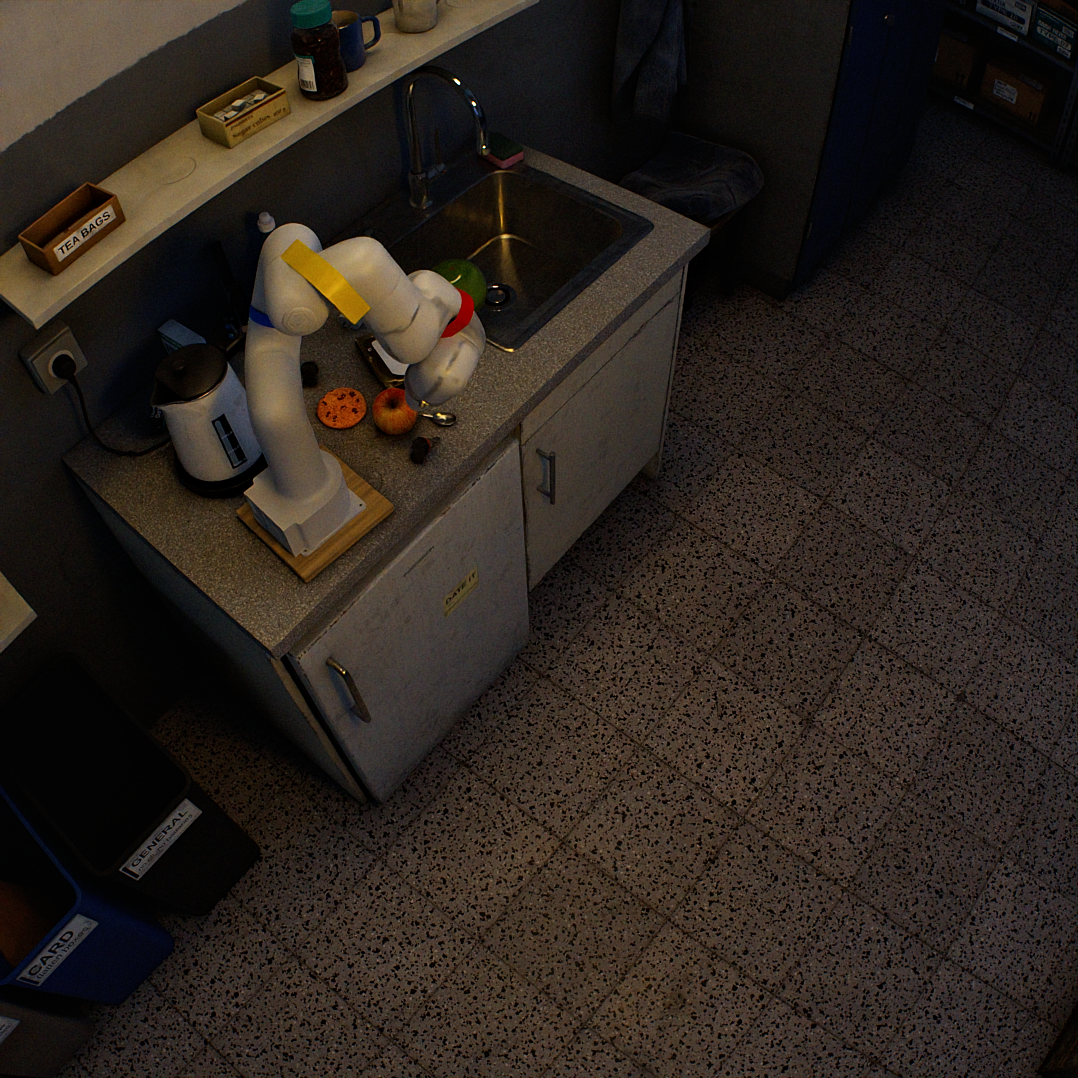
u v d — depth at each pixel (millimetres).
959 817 2053
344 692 1619
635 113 2284
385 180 1869
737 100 2494
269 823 2118
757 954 1919
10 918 1698
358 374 1634
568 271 2004
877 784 2113
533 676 2302
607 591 2422
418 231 1859
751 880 2010
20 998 1545
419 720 1995
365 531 1446
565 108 2227
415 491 1494
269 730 2244
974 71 3609
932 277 3041
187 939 1966
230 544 1453
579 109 2278
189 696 2297
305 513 1367
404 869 2055
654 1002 1875
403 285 1106
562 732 2222
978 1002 1805
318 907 2010
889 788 2105
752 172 2553
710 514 2537
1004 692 2217
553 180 1913
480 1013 1876
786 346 2865
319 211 1768
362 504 1457
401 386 1589
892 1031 1795
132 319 1538
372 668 1660
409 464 1523
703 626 2358
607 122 2420
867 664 2281
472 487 1591
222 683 2315
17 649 1714
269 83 1348
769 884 2003
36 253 1172
